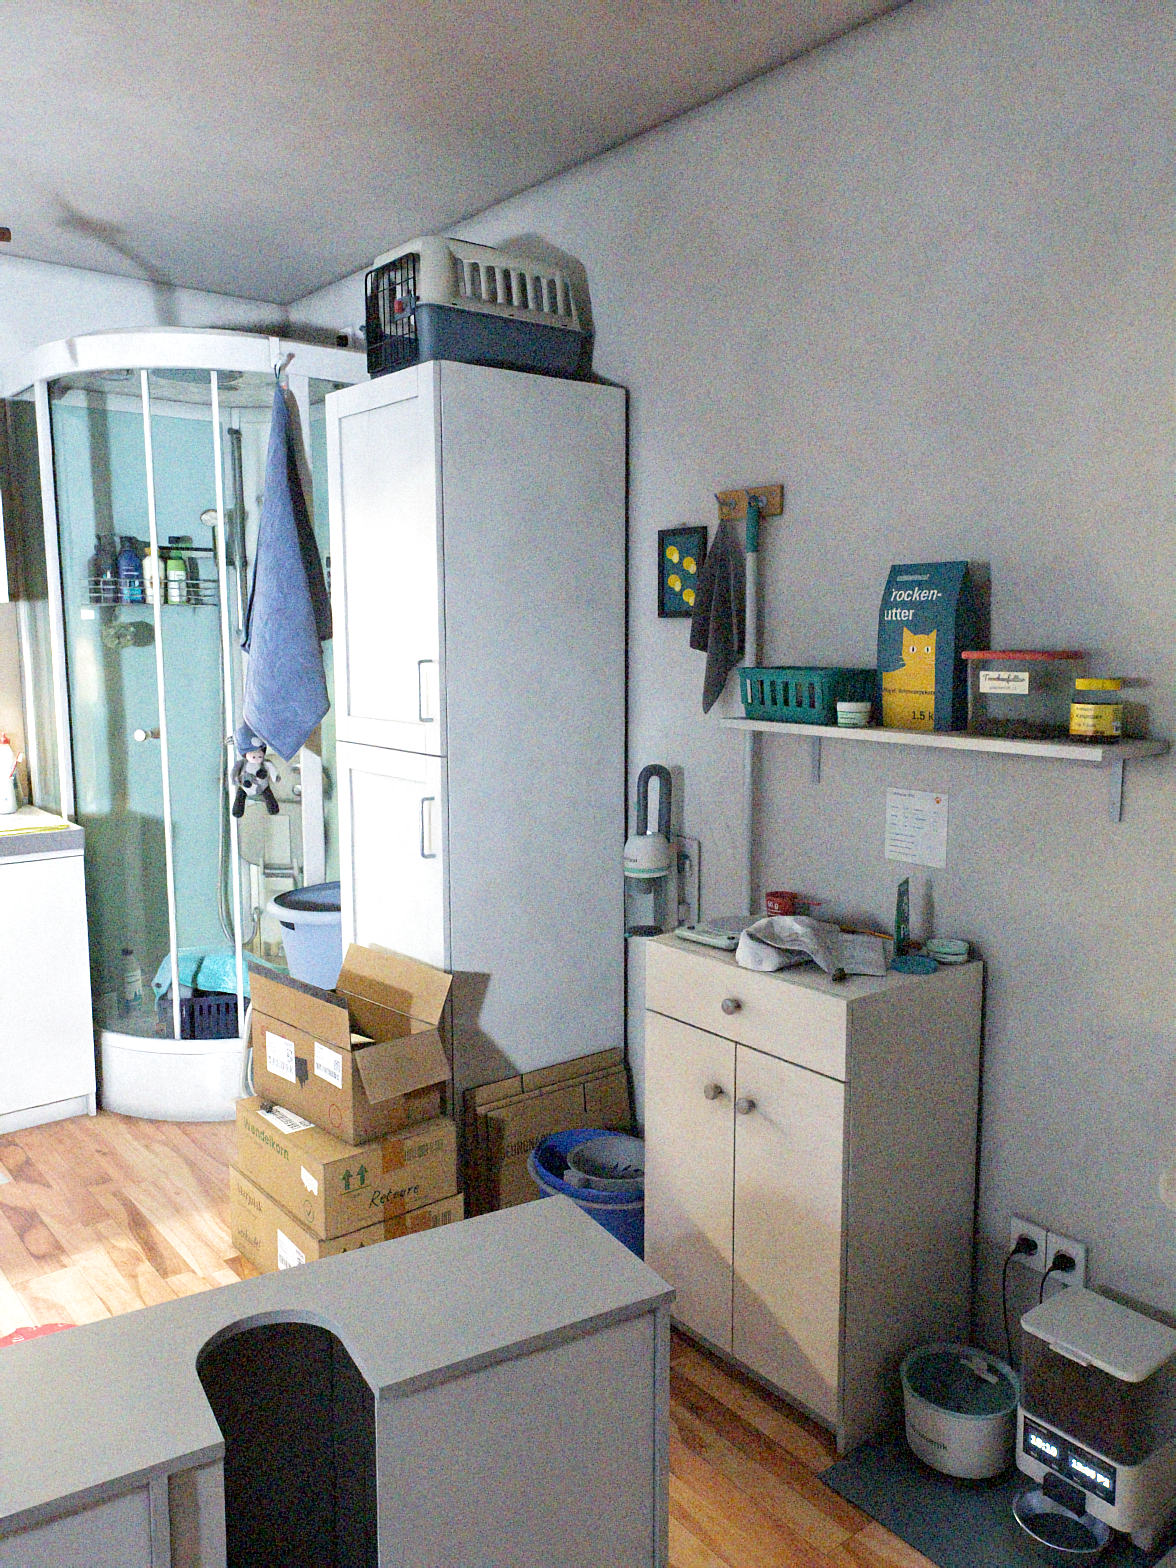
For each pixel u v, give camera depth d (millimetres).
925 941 2310
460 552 2588
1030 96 2011
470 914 2700
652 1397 1492
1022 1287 2210
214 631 4106
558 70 2427
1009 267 2062
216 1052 3432
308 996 2512
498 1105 2775
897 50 2202
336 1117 2487
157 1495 1184
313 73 2444
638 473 2840
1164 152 1852
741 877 2683
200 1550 1223
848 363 2340
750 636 2529
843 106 2303
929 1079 2122
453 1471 1361
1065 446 2009
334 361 3347
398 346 2880
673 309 2704
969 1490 1990
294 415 3295
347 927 3028
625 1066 3066
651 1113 2373
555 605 2759
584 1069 2942
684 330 2682
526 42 2313
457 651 2608
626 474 2874
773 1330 2156
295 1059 2581
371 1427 1589
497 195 3119
